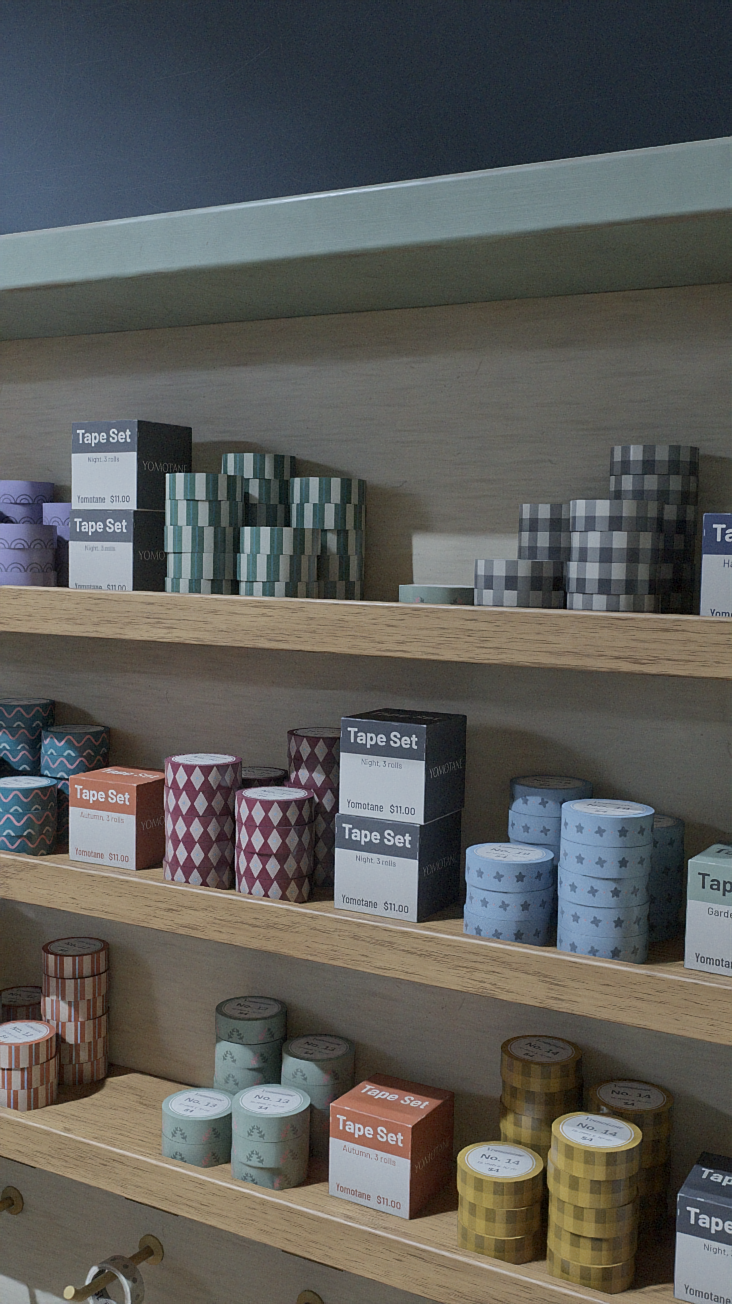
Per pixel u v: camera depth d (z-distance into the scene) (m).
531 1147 0.723
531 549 0.700
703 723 0.709
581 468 0.734
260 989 0.867
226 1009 0.835
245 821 0.742
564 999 0.637
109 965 0.931
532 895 0.667
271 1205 0.732
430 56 0.803
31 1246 0.987
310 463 0.822
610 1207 0.653
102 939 0.933
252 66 0.866
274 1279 0.876
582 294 0.728
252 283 0.718
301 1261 0.865
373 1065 0.827
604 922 0.640
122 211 0.927
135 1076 0.912
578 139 0.760
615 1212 0.653
